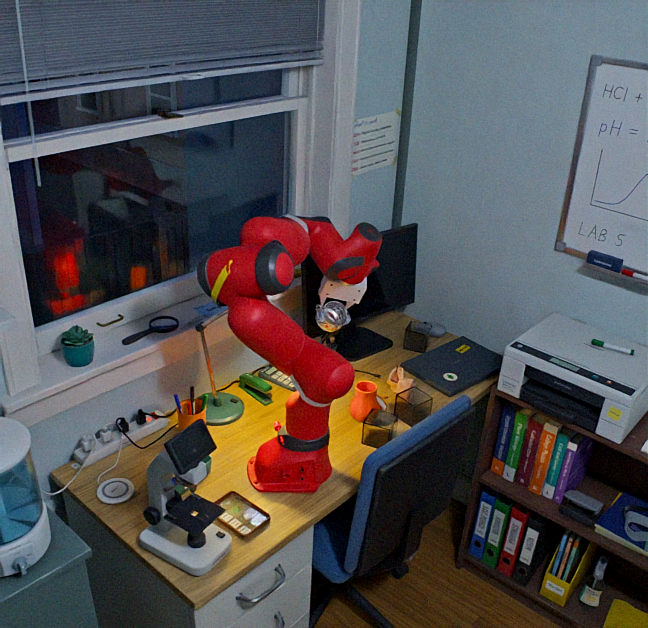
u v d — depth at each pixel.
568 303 2.258
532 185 2.208
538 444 2.197
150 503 1.586
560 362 1.997
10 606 1.308
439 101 2.333
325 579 2.328
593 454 2.328
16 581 1.316
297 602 1.856
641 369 1.983
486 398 2.612
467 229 2.428
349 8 2.057
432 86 2.332
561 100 2.051
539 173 2.178
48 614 1.392
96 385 1.843
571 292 2.238
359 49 2.172
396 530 1.910
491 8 2.099
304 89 2.231
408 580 2.479
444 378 2.266
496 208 2.323
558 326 2.196
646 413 2.067
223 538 1.596
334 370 1.619
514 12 2.054
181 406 1.956
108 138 1.741
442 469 1.947
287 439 1.777
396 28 2.269
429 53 2.297
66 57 1.512
